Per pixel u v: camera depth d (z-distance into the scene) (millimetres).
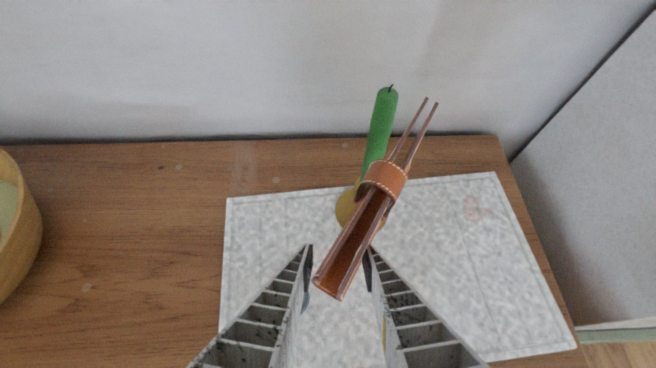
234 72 424
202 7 345
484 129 554
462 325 373
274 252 417
